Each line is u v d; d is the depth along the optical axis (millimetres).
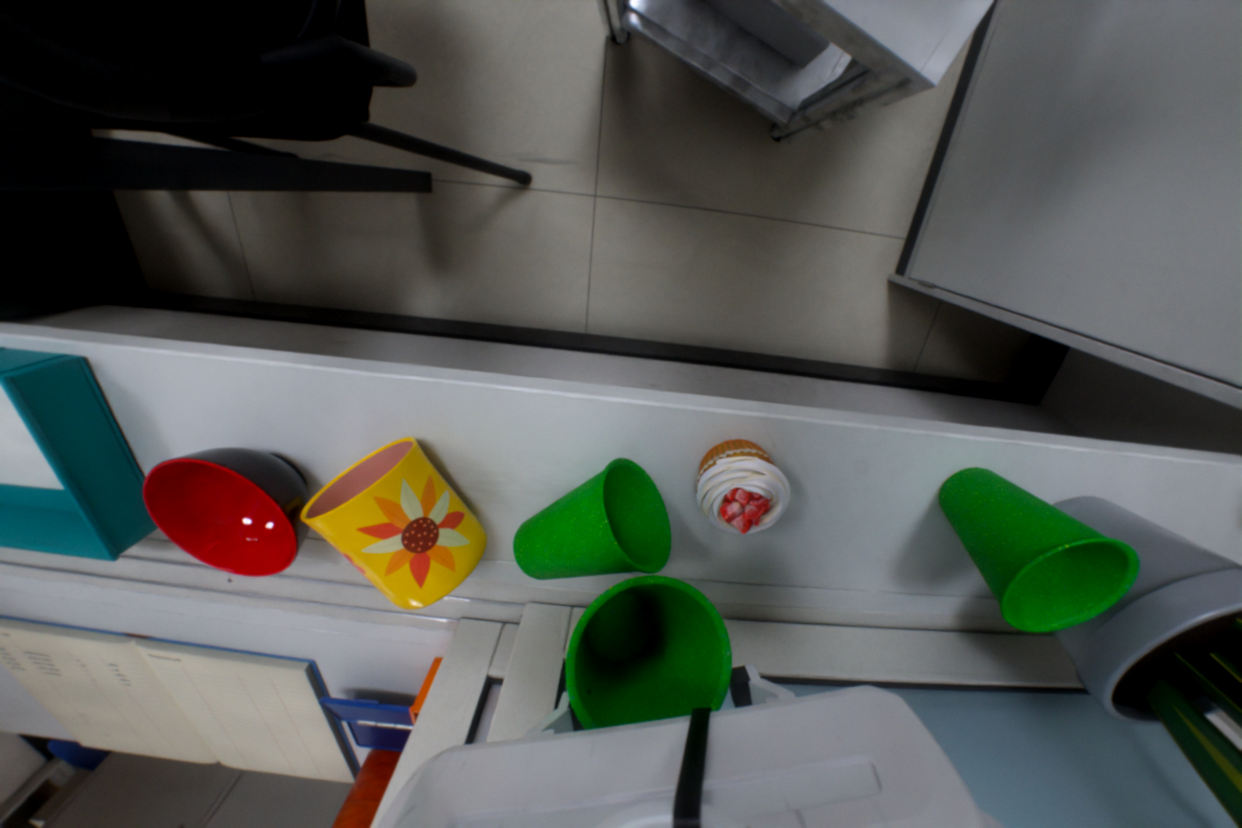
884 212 869
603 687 242
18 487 352
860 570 389
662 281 942
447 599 412
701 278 938
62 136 285
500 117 801
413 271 934
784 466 337
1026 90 596
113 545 329
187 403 317
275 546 340
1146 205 433
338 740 534
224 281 943
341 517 255
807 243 901
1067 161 527
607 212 879
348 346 802
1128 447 341
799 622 422
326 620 433
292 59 299
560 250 914
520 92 782
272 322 876
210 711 505
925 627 426
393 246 910
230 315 878
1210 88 383
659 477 343
